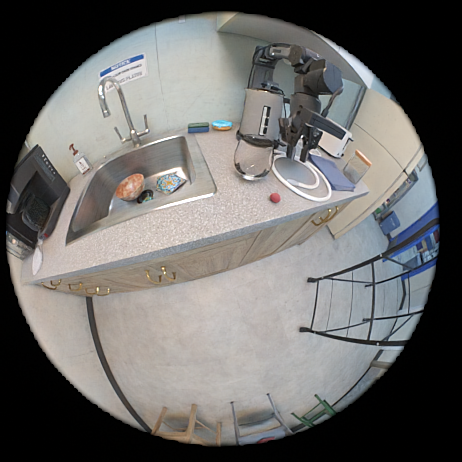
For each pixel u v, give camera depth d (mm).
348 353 500
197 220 245
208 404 395
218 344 771
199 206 261
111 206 475
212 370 636
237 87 363
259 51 123
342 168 419
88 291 547
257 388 508
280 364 637
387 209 1090
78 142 263
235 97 415
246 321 872
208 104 427
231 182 297
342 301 869
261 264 1108
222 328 843
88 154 356
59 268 159
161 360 641
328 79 57
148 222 241
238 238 403
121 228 233
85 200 302
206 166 321
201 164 327
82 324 493
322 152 467
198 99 391
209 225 241
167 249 225
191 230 235
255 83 289
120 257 203
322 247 1185
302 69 81
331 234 1266
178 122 471
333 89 69
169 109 393
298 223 487
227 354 723
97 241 214
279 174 309
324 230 1290
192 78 284
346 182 337
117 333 693
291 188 290
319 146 482
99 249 206
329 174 342
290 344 735
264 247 655
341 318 774
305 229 634
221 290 999
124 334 707
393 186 342
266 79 321
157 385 468
